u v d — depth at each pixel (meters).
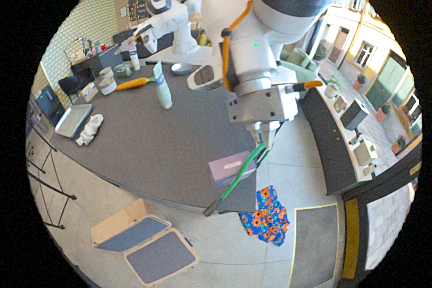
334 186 0.907
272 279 0.561
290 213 0.906
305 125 1.533
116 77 0.458
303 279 0.511
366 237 0.424
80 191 0.720
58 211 0.448
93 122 0.277
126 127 0.297
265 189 1.022
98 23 1.101
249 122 0.210
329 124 1.121
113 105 0.344
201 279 0.558
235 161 0.212
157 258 0.518
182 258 0.551
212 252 0.705
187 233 0.772
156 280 0.410
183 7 0.258
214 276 0.584
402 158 0.304
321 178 1.109
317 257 0.629
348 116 0.872
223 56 0.134
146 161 0.253
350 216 0.753
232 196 0.233
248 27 0.125
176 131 0.306
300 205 0.947
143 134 0.291
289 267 0.615
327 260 0.583
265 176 1.094
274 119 0.152
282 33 0.133
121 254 0.537
